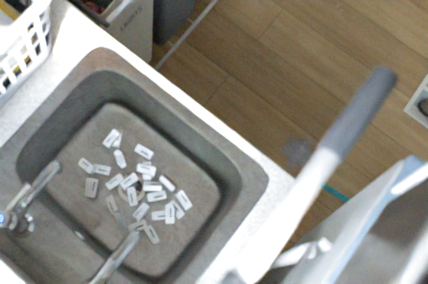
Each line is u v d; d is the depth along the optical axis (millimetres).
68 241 876
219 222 901
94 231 1052
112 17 1151
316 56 1936
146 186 1066
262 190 901
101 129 1120
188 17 1985
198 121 939
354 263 482
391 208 493
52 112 947
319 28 1971
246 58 1933
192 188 1083
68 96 960
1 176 910
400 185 535
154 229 1059
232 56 1936
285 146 1832
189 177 1089
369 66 1923
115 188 1087
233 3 2003
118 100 1114
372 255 434
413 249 341
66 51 984
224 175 1020
